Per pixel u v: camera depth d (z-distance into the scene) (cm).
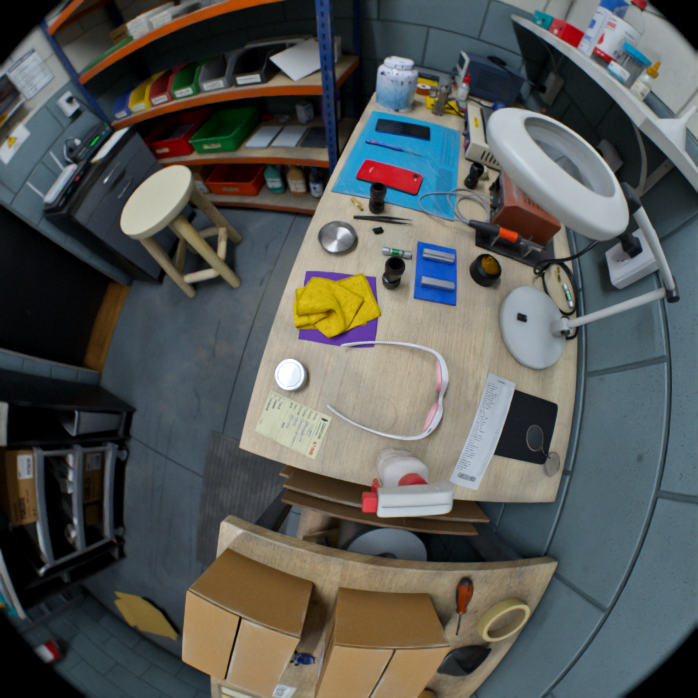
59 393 68.6
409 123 55.6
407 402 40.2
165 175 75.3
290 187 125.3
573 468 34.7
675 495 11.8
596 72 12.9
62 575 35.8
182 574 89.3
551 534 32.1
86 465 77.4
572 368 41.4
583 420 36.1
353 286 43.6
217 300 127.0
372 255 46.1
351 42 61.3
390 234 47.3
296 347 42.1
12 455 33.3
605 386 32.5
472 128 48.9
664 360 20.4
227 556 25.8
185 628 14.2
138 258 103.7
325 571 27.5
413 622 19.8
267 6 42.6
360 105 94.6
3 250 42.4
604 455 28.1
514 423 38.8
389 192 49.5
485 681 17.7
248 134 98.5
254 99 94.6
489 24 38.6
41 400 52.1
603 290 36.4
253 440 38.5
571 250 47.9
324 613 25.3
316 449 38.3
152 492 101.4
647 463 18.7
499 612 22.6
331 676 13.4
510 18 32.5
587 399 36.6
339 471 37.6
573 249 47.1
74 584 39.1
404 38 55.8
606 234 11.4
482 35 44.5
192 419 112.4
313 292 41.5
